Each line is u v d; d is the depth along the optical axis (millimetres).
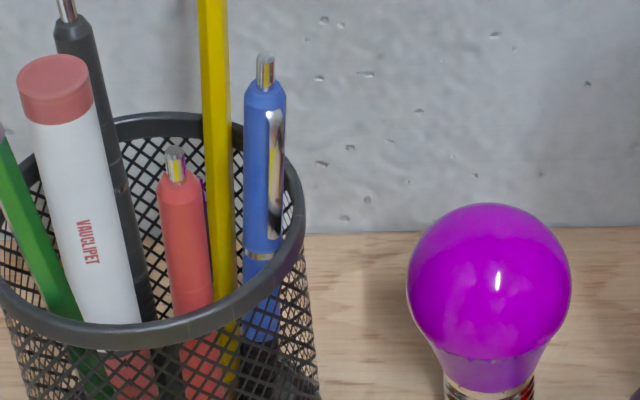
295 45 487
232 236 436
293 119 507
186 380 400
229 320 377
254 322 418
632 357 483
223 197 427
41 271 369
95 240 401
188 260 363
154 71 497
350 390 481
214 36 399
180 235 356
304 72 494
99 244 402
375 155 515
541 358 485
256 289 379
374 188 524
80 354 393
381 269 519
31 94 372
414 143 511
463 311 413
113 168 420
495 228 417
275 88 372
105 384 385
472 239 415
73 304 382
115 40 490
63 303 378
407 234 531
